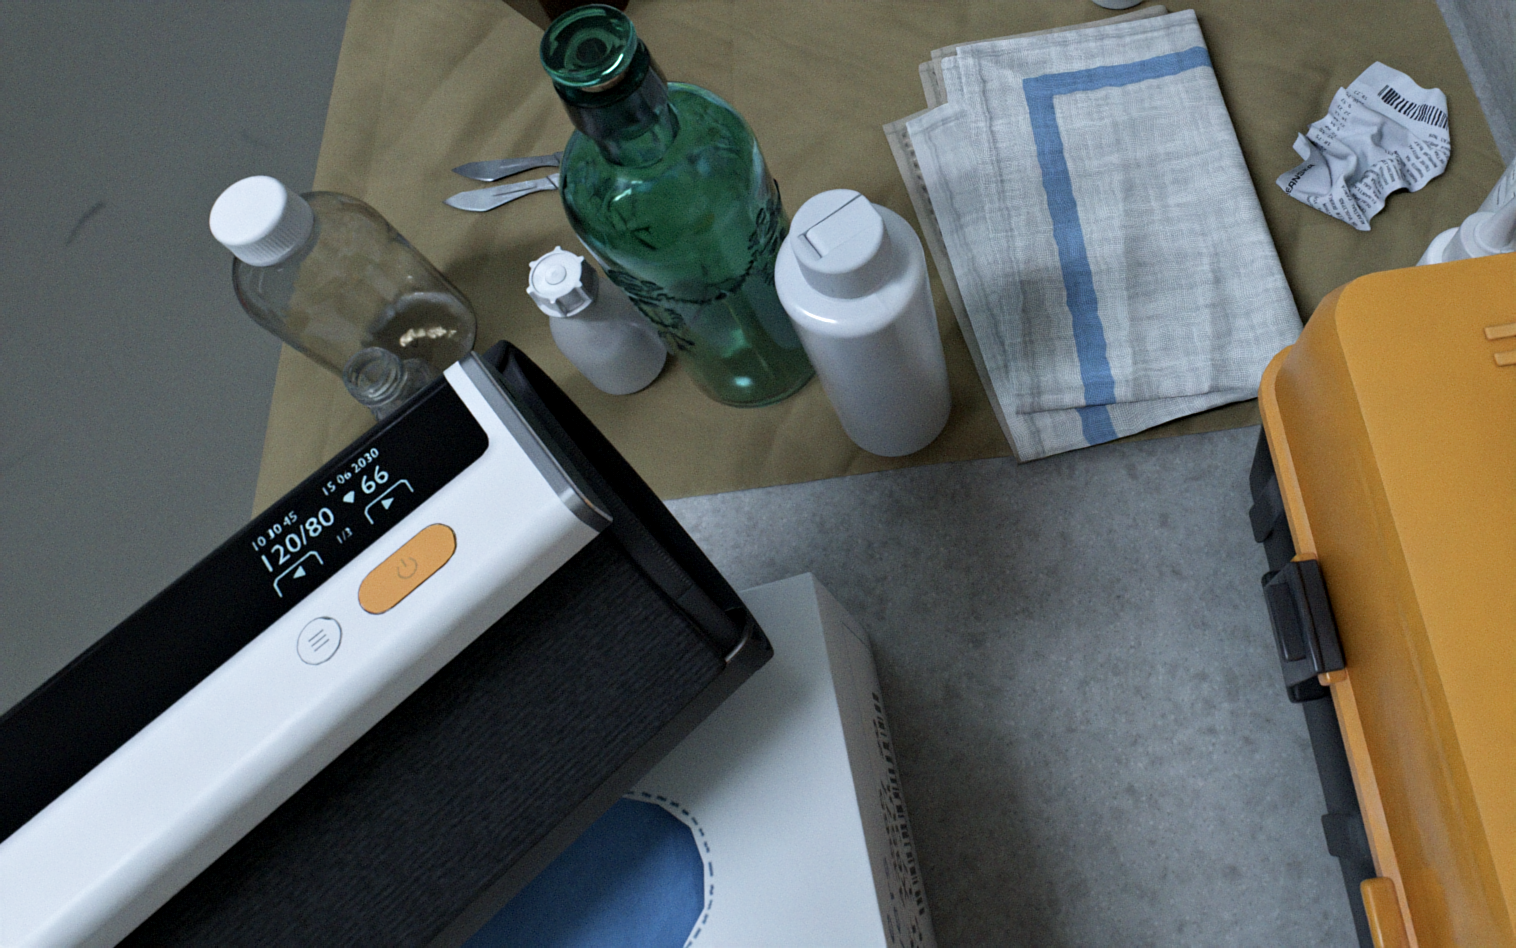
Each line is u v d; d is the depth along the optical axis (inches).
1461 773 10.45
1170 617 17.59
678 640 9.75
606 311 19.86
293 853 8.45
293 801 8.50
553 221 21.45
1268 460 16.27
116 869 7.31
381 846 8.71
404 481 8.69
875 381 15.55
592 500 8.89
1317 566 13.81
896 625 17.62
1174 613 17.62
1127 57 22.41
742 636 10.09
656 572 9.69
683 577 9.80
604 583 9.49
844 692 13.17
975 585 17.91
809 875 11.54
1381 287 12.88
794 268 14.41
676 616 9.75
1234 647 17.33
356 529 8.50
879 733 15.48
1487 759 10.36
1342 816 14.55
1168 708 16.91
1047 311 19.73
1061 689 17.09
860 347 14.43
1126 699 16.99
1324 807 16.15
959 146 21.60
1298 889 15.62
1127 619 17.59
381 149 22.39
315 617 8.17
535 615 9.27
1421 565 11.31
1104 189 20.93
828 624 13.37
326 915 8.53
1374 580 12.06
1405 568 11.38
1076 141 21.48
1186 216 20.58
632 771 10.11
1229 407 19.28
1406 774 11.70
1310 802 16.19
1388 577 11.68
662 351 19.65
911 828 16.15
